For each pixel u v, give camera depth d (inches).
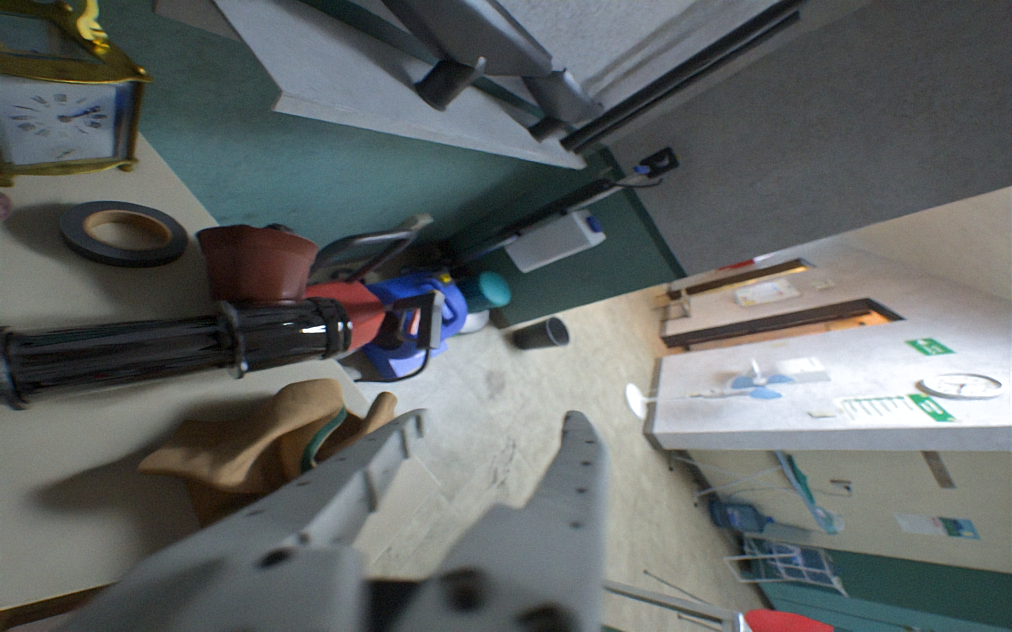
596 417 92.68
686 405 115.11
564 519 2.32
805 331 179.07
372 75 11.85
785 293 168.75
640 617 69.63
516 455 63.41
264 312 8.79
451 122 15.00
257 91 13.39
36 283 8.06
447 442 53.31
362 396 12.79
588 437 3.44
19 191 8.51
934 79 33.16
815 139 38.90
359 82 11.07
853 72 35.25
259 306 8.95
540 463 67.42
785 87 37.98
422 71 15.07
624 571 72.31
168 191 10.96
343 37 11.53
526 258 48.12
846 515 108.52
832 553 115.48
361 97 10.79
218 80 12.18
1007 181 34.13
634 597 36.81
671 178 47.23
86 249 8.47
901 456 92.65
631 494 88.62
